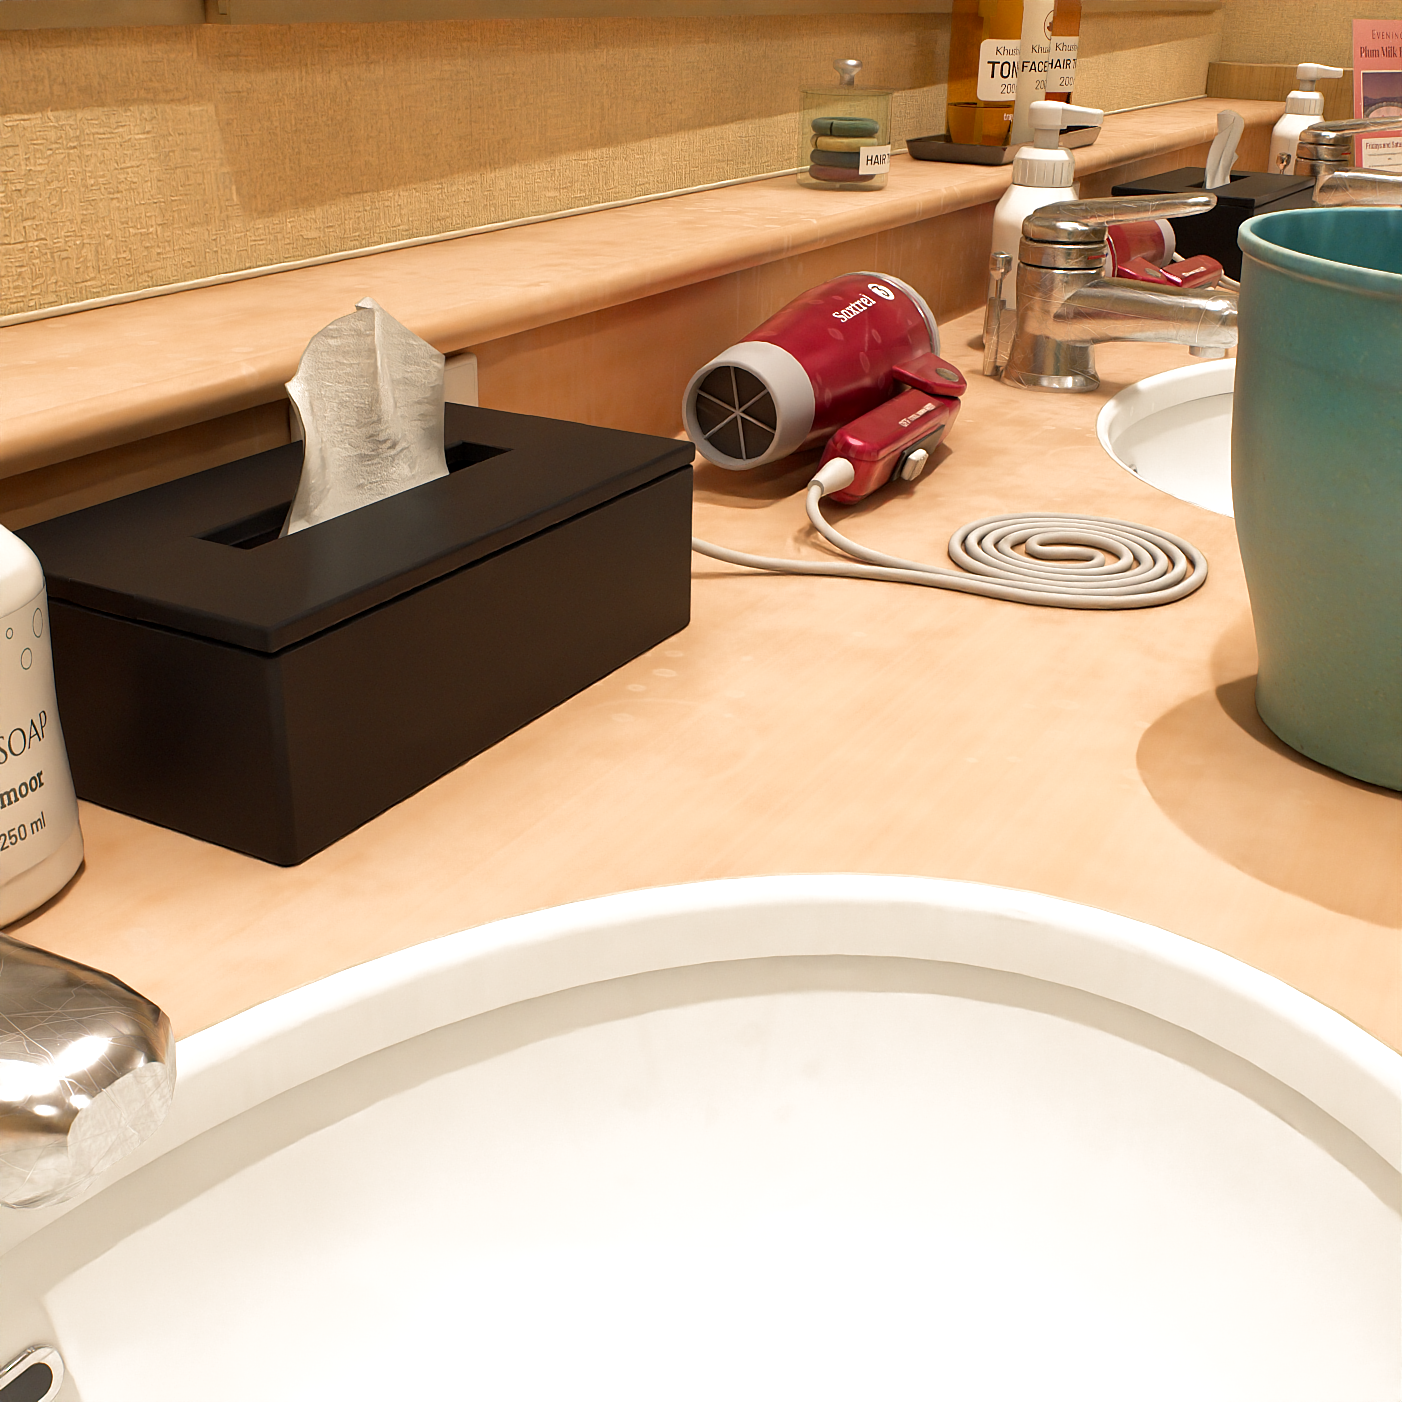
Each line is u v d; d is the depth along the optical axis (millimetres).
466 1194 466
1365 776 543
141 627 475
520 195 951
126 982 425
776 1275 487
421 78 855
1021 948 476
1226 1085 452
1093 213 1018
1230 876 488
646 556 623
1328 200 1767
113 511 543
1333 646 529
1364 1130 411
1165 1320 458
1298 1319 430
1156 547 755
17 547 433
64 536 518
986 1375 463
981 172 1276
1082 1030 478
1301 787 544
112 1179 387
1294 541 522
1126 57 1907
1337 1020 421
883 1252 491
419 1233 458
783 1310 481
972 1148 494
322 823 488
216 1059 403
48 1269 381
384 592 490
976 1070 492
